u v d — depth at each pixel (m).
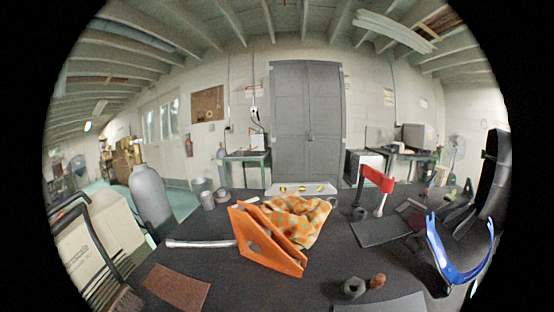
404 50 0.862
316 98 1.190
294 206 0.321
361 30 0.913
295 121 1.278
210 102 1.708
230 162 1.955
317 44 1.337
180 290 0.101
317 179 1.414
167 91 1.732
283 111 1.263
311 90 1.166
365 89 1.440
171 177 2.321
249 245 0.193
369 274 0.126
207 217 0.295
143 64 0.979
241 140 1.844
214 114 1.753
